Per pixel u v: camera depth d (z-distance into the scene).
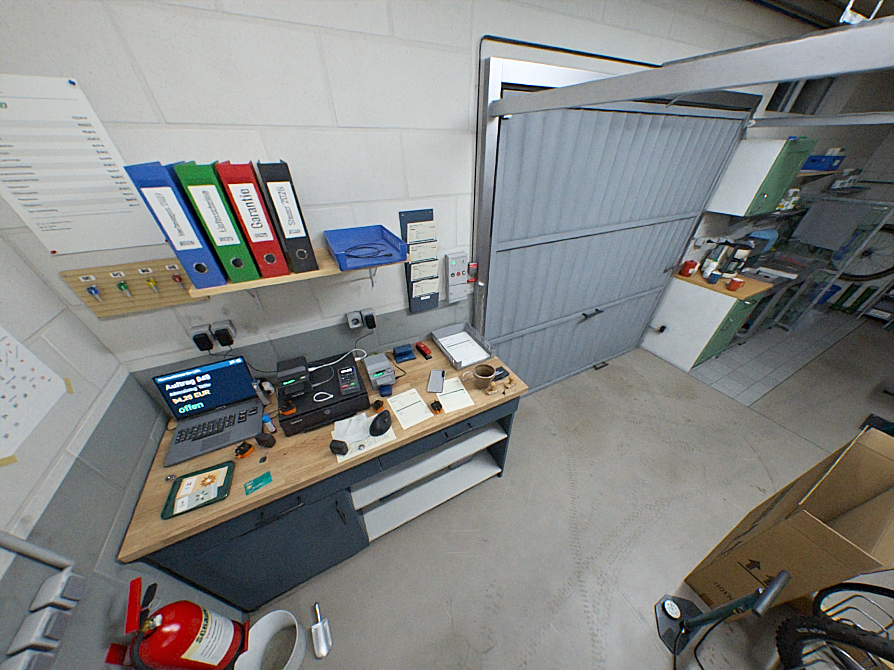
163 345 1.135
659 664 1.293
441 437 1.349
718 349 2.985
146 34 0.747
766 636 1.366
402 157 1.177
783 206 2.847
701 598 1.476
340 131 1.040
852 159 3.401
